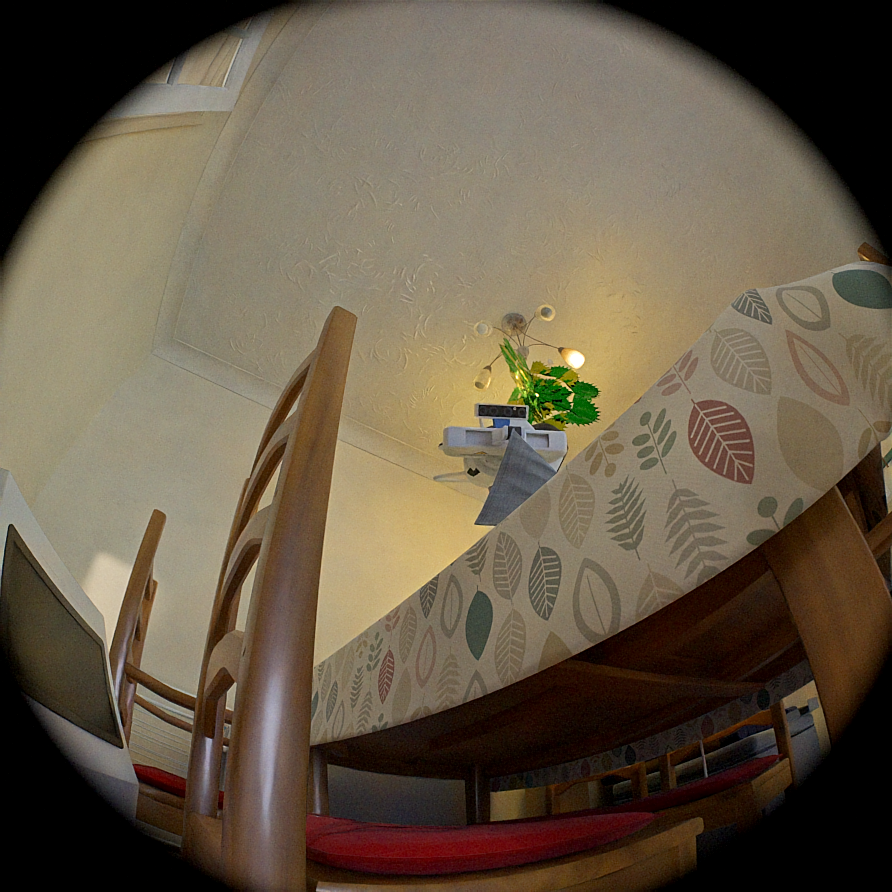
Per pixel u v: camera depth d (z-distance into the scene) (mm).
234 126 1250
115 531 1277
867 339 148
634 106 1226
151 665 1065
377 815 1106
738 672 621
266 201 1545
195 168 1246
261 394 2184
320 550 280
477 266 1795
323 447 342
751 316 248
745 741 783
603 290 1850
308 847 165
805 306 197
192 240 1606
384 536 2055
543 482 527
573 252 1735
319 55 1091
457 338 2039
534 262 1777
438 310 1942
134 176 878
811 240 1480
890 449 1303
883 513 308
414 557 2067
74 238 763
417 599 499
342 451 2281
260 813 141
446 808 1238
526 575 358
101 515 1271
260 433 2038
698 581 217
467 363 2129
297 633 229
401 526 2158
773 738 803
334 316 488
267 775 159
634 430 320
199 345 2006
